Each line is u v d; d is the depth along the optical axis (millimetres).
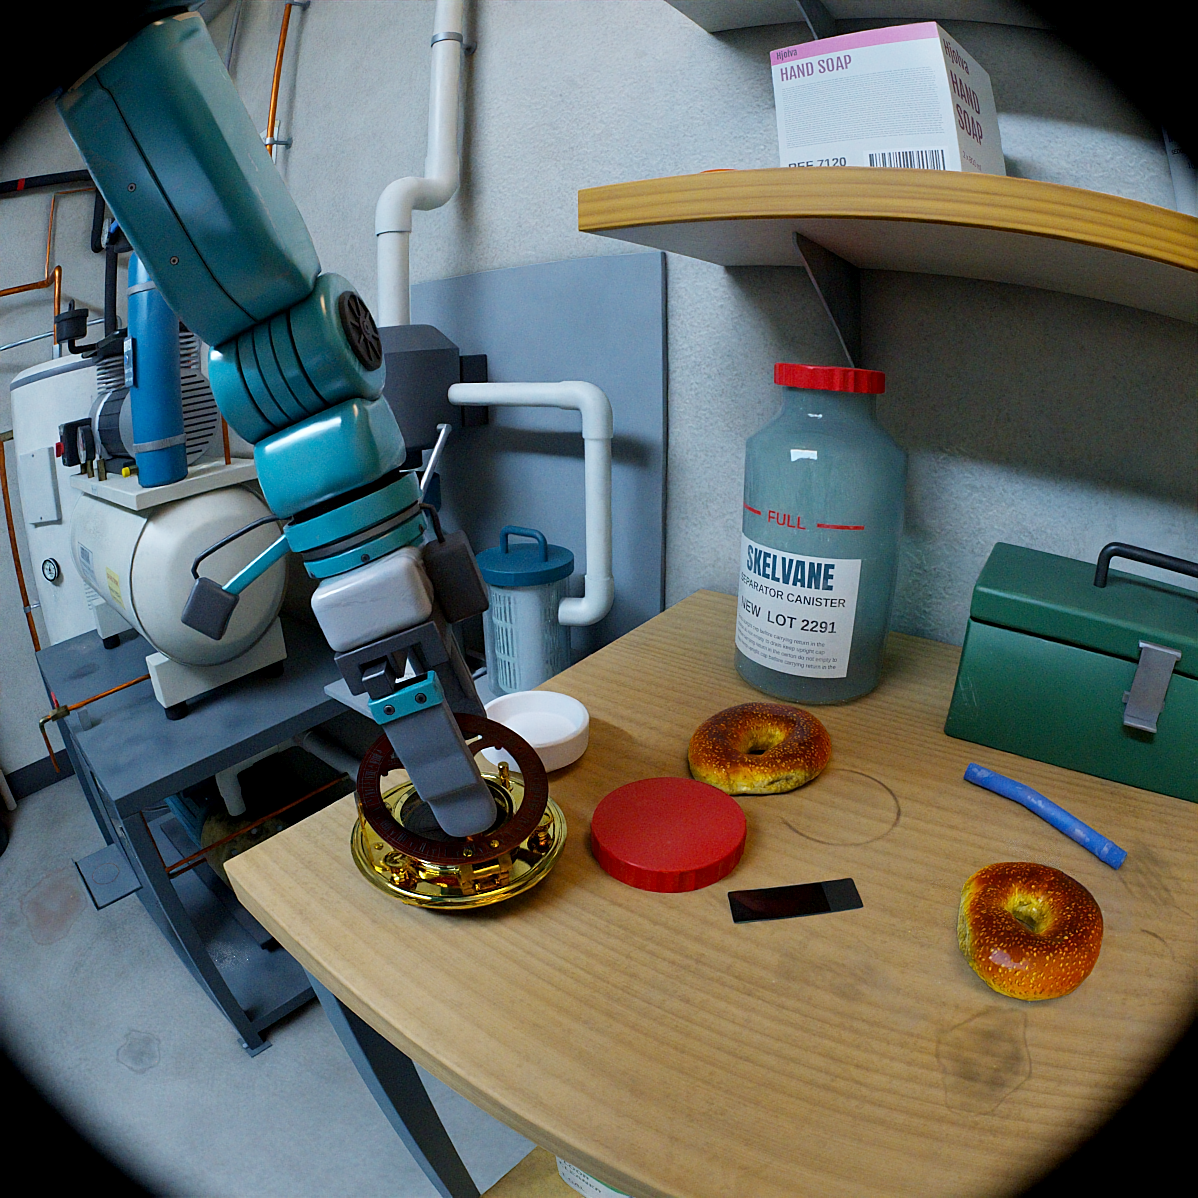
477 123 802
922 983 270
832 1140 194
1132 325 436
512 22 706
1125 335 445
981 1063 212
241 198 200
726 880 365
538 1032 266
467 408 898
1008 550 528
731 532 783
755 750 481
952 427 594
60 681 1077
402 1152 822
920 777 442
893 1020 252
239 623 966
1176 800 352
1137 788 379
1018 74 397
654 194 440
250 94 1114
